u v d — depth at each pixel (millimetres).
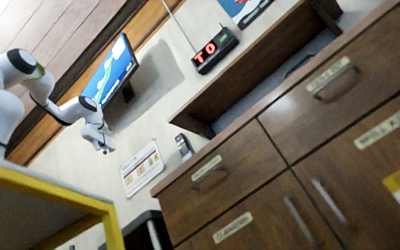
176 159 1644
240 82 1412
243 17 1649
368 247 617
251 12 1625
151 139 1812
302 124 774
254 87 1478
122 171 1875
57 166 2359
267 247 736
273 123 824
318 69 793
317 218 688
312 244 649
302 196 722
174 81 1843
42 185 677
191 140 1620
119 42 1960
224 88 1406
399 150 634
